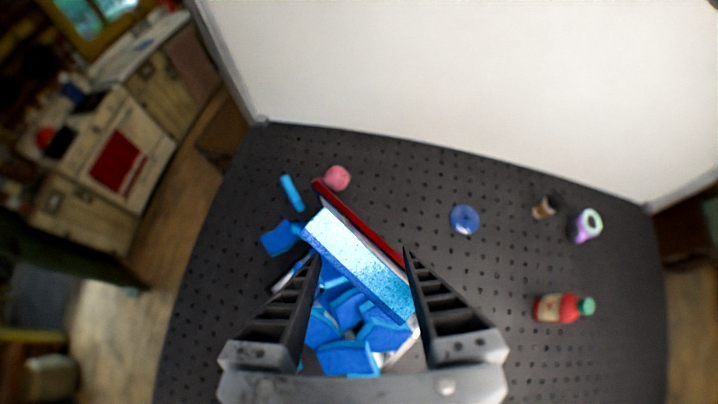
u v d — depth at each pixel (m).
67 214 0.930
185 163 1.860
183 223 1.617
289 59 0.590
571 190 0.709
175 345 0.538
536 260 0.616
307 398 0.066
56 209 0.848
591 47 0.321
